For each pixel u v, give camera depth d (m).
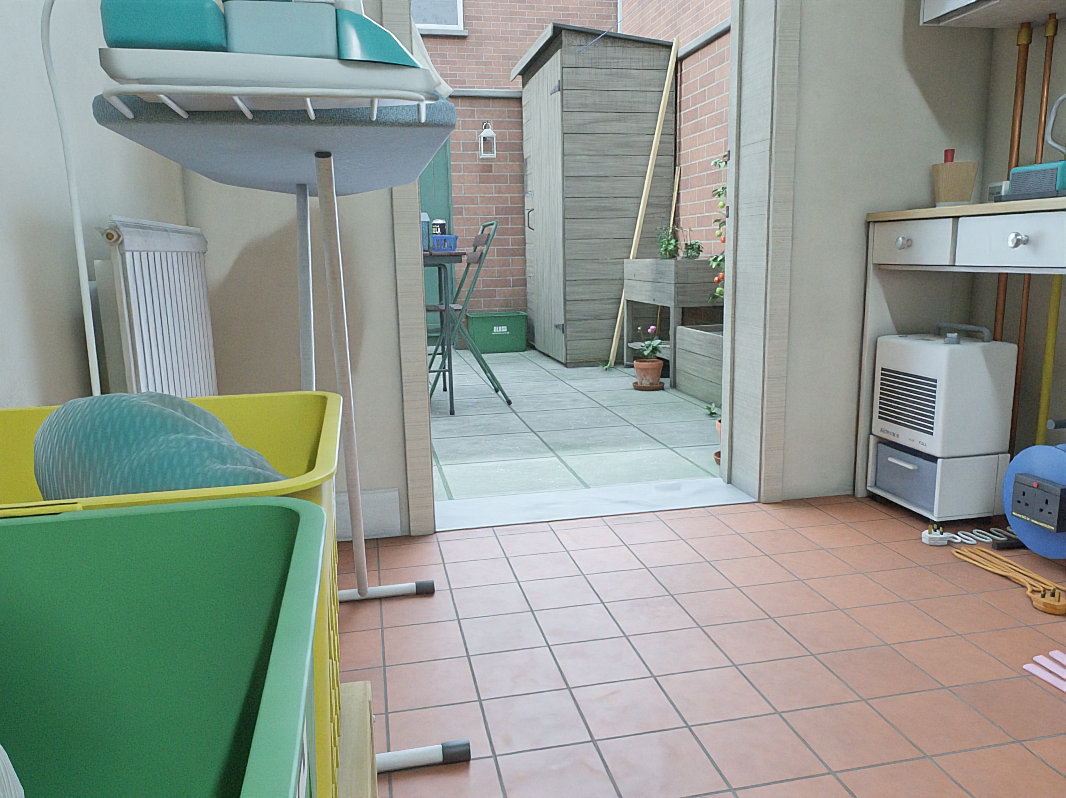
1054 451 1.741
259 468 0.503
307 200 1.461
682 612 1.603
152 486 0.458
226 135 0.865
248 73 0.687
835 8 2.068
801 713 1.250
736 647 1.459
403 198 1.909
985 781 1.085
